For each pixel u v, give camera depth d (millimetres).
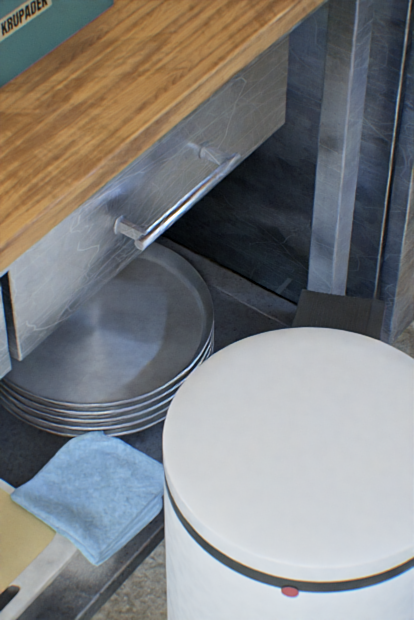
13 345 1411
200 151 1531
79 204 1328
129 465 1938
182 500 1426
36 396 1914
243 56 1461
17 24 1380
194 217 2279
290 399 1499
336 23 1725
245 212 2196
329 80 1787
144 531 1874
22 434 1983
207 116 1515
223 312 2141
